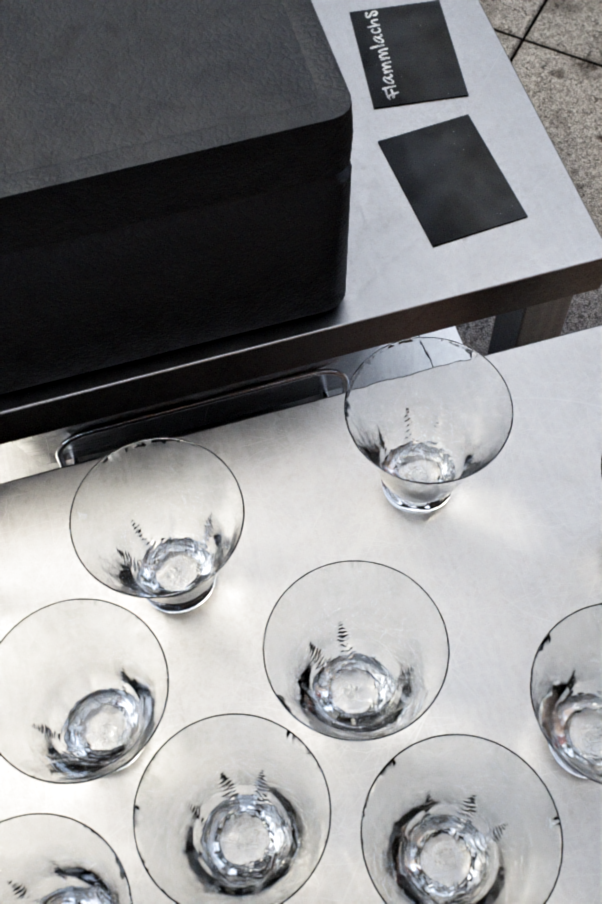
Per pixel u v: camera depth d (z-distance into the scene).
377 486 0.722
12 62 0.641
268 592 0.691
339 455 0.733
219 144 0.607
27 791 0.640
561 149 1.985
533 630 0.676
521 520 0.709
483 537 0.704
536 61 2.083
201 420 1.092
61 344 0.721
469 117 0.861
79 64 0.639
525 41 2.119
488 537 0.704
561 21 2.127
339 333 0.786
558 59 2.084
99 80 0.633
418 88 0.875
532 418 0.742
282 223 0.677
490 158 0.842
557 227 0.812
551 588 0.688
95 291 0.684
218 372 0.785
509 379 0.756
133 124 0.617
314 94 0.624
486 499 0.716
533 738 0.646
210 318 0.743
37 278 0.657
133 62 0.638
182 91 0.627
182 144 0.608
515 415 0.743
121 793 0.638
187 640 0.678
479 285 0.791
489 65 0.886
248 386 0.976
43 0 0.663
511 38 2.111
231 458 0.734
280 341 0.775
